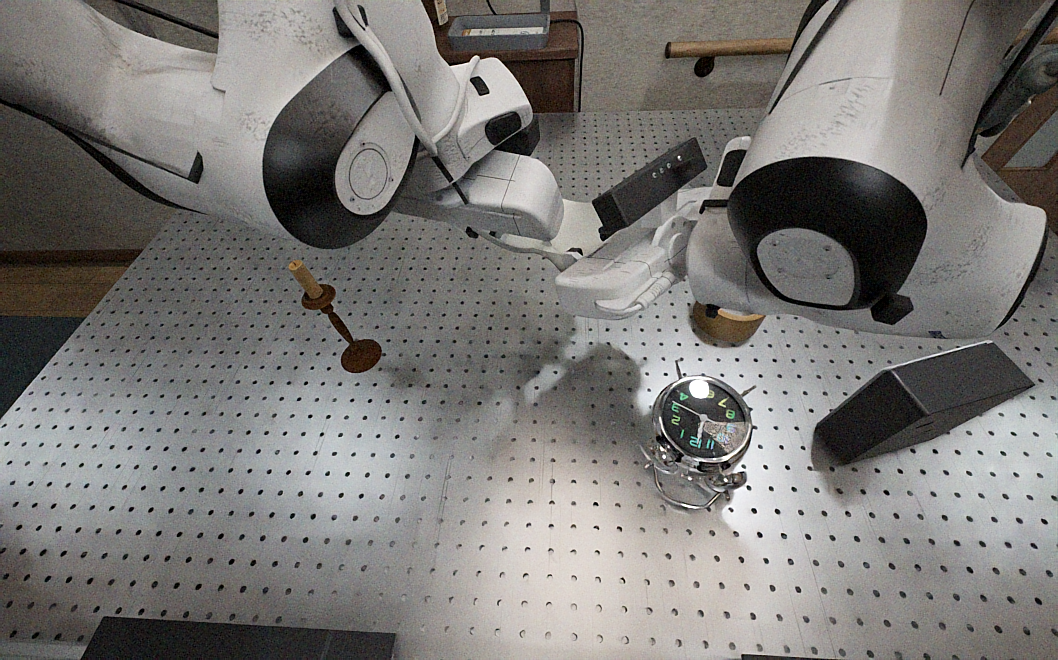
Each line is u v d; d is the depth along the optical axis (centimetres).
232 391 59.7
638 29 111.4
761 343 60.2
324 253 75.5
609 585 43.9
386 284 70.4
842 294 22.7
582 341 61.9
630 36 112.7
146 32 73.5
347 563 46.2
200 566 46.8
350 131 21.1
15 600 45.7
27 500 52.0
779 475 49.5
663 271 35.9
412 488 50.6
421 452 53.2
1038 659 38.9
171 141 21.8
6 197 164.1
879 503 47.3
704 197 39.3
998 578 42.7
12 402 147.9
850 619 41.3
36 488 52.8
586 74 120.7
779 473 49.7
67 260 191.1
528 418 55.2
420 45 25.3
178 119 21.3
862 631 40.7
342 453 53.6
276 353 63.2
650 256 35.0
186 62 22.5
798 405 54.5
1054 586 42.1
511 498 49.4
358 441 54.4
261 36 19.5
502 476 51.0
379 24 22.6
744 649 40.3
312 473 52.3
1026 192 157.3
